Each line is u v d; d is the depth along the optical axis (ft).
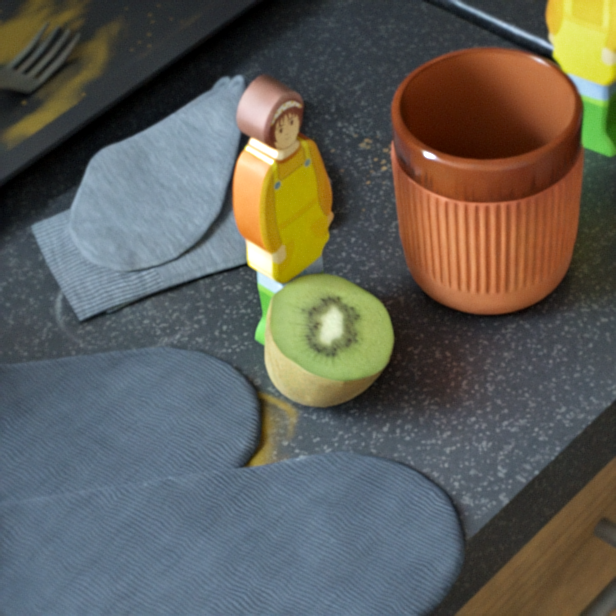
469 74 2.480
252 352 2.499
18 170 2.716
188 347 2.514
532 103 2.487
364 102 2.873
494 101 2.511
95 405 2.432
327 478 2.310
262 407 2.425
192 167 2.730
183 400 2.422
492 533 2.289
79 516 2.289
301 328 2.342
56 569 2.240
